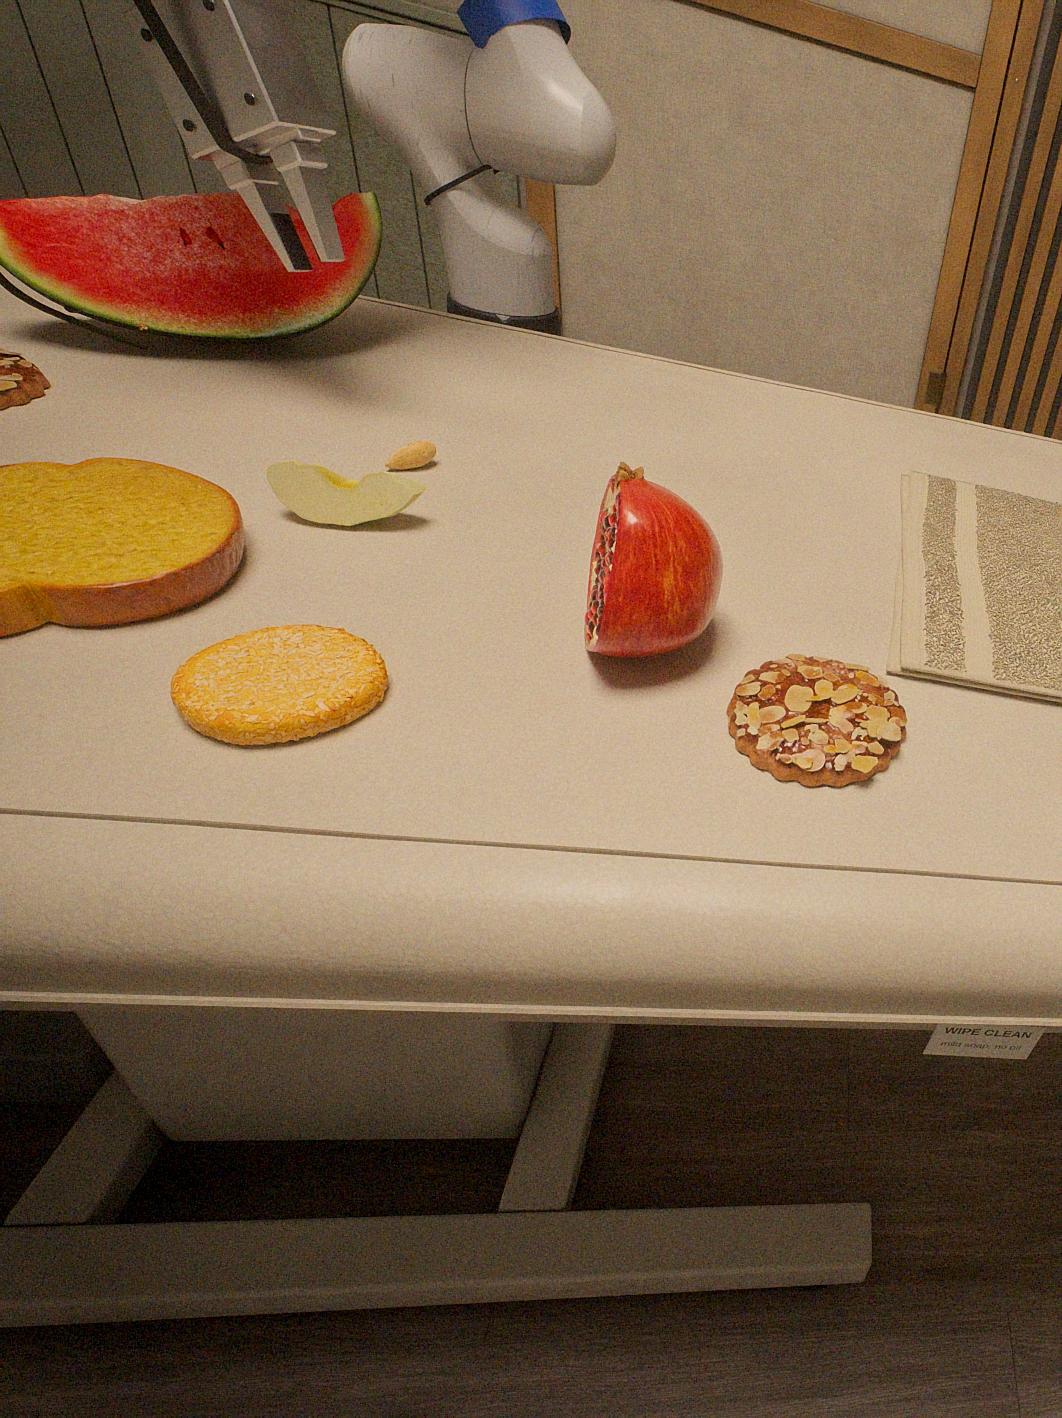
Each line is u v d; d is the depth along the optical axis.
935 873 0.387
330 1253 0.723
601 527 0.477
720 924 0.347
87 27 1.394
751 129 1.560
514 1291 0.748
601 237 1.638
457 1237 0.753
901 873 0.383
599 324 1.733
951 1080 1.060
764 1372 0.787
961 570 0.606
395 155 1.546
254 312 0.603
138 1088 0.726
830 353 1.822
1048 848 0.419
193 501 0.430
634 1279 0.765
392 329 0.724
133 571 0.379
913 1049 1.081
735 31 1.471
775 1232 0.817
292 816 0.330
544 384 0.709
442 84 0.822
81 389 0.529
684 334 1.764
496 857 0.339
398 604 0.441
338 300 0.634
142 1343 0.702
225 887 0.306
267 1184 0.808
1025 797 0.443
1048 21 1.546
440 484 0.546
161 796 0.323
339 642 0.388
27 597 0.360
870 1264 0.819
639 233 1.641
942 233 1.705
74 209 0.542
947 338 1.824
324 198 0.512
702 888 0.352
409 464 0.545
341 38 1.439
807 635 0.512
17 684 0.345
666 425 0.703
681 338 1.768
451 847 0.337
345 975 0.319
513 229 0.917
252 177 0.509
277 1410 0.691
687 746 0.411
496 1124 0.833
